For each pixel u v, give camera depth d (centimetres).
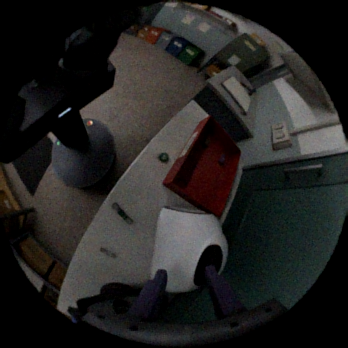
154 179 27.5
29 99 8.0
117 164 109.7
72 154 70.0
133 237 23.9
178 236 17.0
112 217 22.5
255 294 12.3
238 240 27.6
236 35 75.2
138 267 23.2
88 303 9.6
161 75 142.8
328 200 9.2
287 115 36.5
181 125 32.4
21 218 37.6
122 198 23.9
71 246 76.8
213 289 7.0
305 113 24.8
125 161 113.6
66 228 78.0
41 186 68.1
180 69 163.5
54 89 12.5
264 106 59.4
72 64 10.1
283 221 19.7
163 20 84.1
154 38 125.5
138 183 25.8
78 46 6.4
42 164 69.5
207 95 49.7
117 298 13.3
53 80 11.5
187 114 33.9
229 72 57.7
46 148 72.0
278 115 43.0
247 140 57.2
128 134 116.7
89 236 19.4
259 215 27.2
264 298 9.7
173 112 144.7
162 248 18.0
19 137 8.5
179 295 25.4
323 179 12.3
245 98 55.5
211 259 15.0
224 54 115.2
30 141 13.2
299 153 25.1
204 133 35.6
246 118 52.3
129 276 21.7
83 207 90.3
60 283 35.5
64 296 9.9
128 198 24.5
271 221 22.8
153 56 140.1
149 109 129.6
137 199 25.3
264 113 55.7
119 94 113.0
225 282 7.4
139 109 123.9
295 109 31.7
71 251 75.3
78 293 13.3
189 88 164.9
